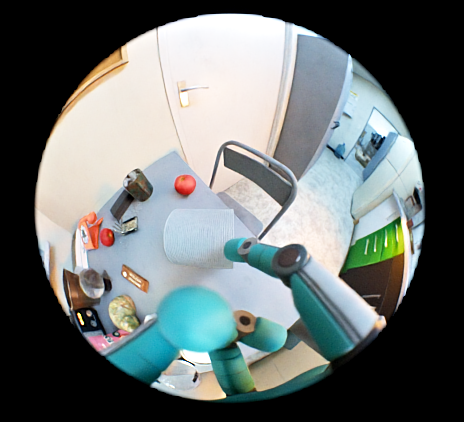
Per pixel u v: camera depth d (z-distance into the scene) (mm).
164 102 264
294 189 324
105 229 209
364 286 254
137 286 174
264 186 461
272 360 247
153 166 411
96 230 229
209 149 704
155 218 287
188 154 562
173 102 286
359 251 576
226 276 219
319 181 1368
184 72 206
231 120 613
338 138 1632
